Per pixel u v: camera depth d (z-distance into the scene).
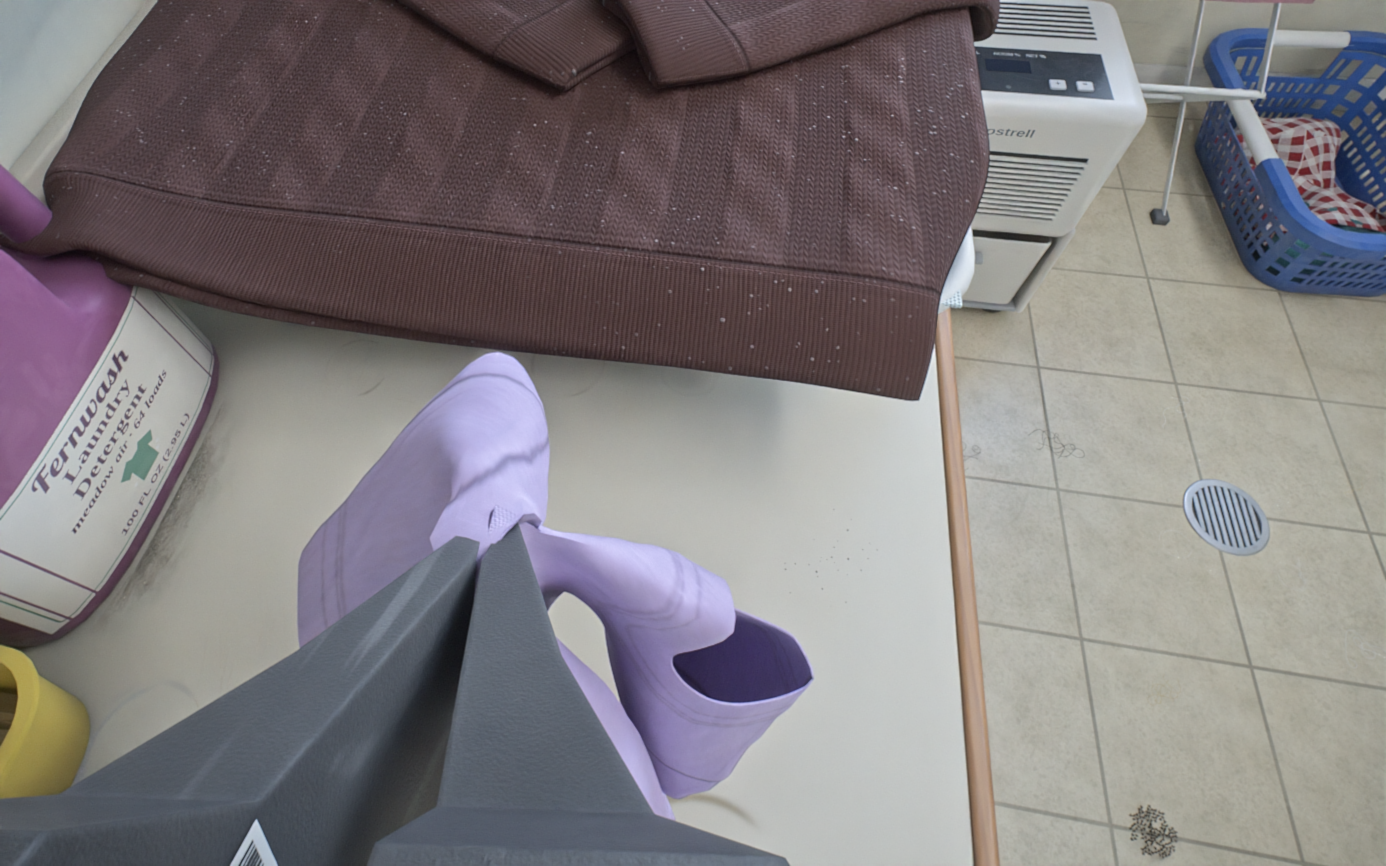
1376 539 1.259
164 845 0.053
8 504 0.370
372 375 0.523
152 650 0.431
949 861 0.359
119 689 0.421
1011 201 1.244
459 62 0.517
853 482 0.463
